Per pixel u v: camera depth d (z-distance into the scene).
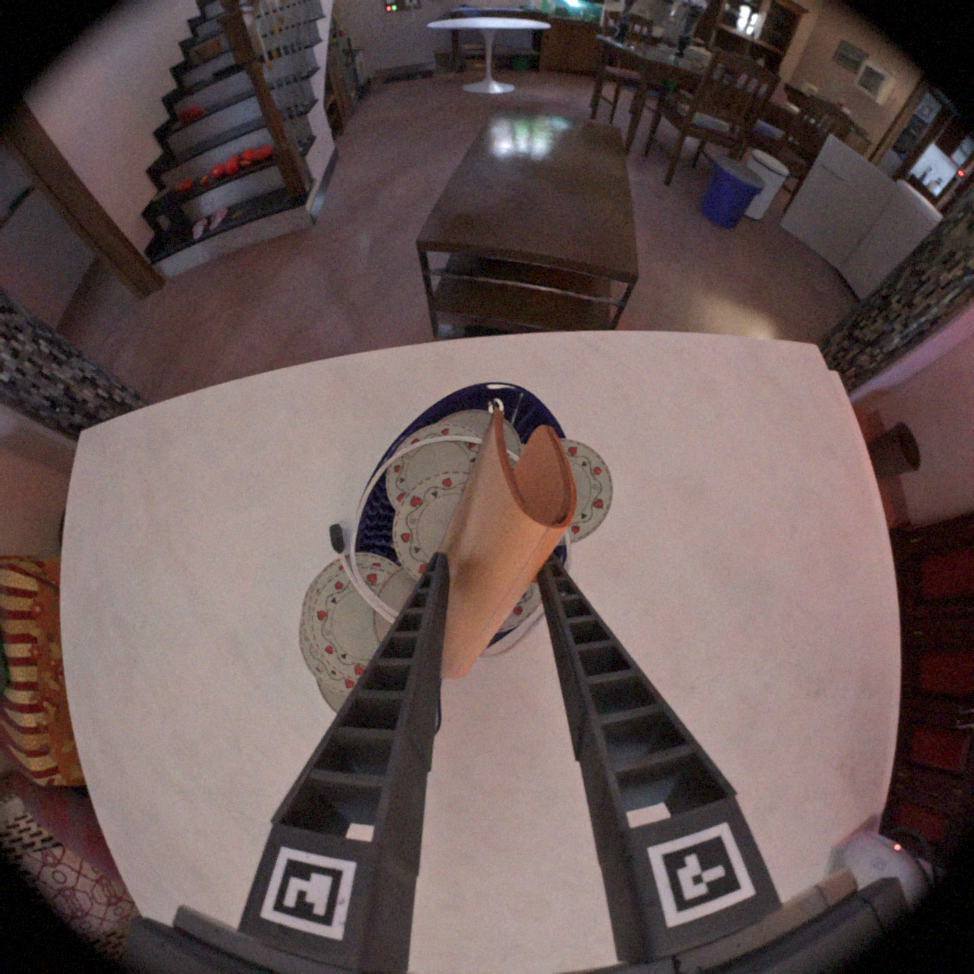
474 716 0.306
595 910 0.227
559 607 0.099
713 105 1.840
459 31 2.062
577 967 0.191
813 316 1.366
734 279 1.399
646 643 0.322
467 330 1.239
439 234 0.845
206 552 0.348
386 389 0.398
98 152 0.656
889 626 0.304
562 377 0.401
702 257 1.434
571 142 1.039
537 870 0.252
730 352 0.417
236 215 1.351
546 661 0.320
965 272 0.303
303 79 1.074
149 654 0.310
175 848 0.228
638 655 0.319
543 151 1.004
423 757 0.069
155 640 0.316
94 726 0.270
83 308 1.517
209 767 0.276
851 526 0.348
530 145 1.020
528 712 0.307
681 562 0.344
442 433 0.337
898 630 0.303
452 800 0.280
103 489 0.369
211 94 1.036
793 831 0.233
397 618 0.102
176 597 0.332
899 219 0.857
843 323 0.856
